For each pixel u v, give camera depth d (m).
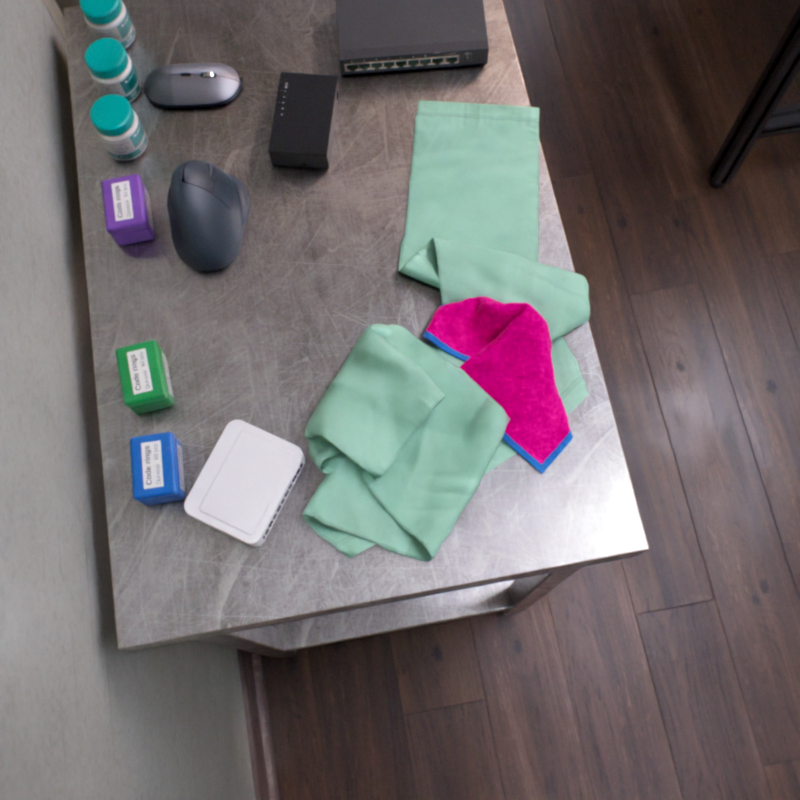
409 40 1.045
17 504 0.767
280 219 1.013
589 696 1.662
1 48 0.937
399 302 0.978
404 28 1.051
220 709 1.392
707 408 1.822
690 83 2.055
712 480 1.777
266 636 1.355
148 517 0.914
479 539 0.898
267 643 1.353
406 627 1.516
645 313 1.888
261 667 1.691
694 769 1.620
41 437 0.851
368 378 0.923
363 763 1.638
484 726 1.652
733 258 1.921
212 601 0.887
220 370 0.960
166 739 1.077
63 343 0.964
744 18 2.105
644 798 1.608
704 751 1.628
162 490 0.881
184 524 0.911
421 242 0.997
